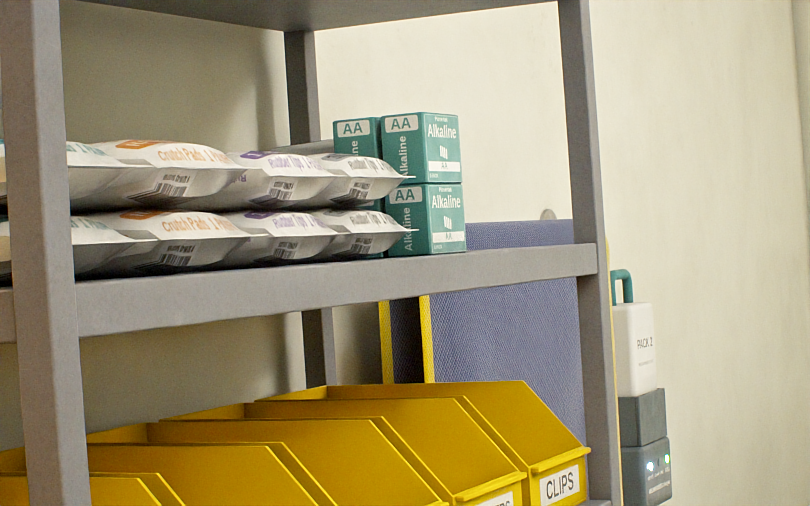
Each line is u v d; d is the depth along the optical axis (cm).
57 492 92.4
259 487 128.2
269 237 121.3
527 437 172.2
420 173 141.7
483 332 204.6
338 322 196.1
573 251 163.4
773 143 380.2
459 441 157.3
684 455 309.1
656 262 300.1
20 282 92.9
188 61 171.2
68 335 93.5
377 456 142.4
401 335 196.7
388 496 142.1
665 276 304.2
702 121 330.7
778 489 368.9
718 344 332.0
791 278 388.2
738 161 352.6
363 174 133.6
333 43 198.7
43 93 92.6
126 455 133.2
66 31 153.5
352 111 201.9
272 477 127.6
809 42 404.1
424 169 141.6
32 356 92.8
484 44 237.8
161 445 134.5
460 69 230.1
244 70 180.8
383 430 144.7
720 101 343.1
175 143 113.6
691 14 328.7
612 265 279.5
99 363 155.4
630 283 268.2
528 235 220.3
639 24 299.5
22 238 92.8
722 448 331.2
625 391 259.6
